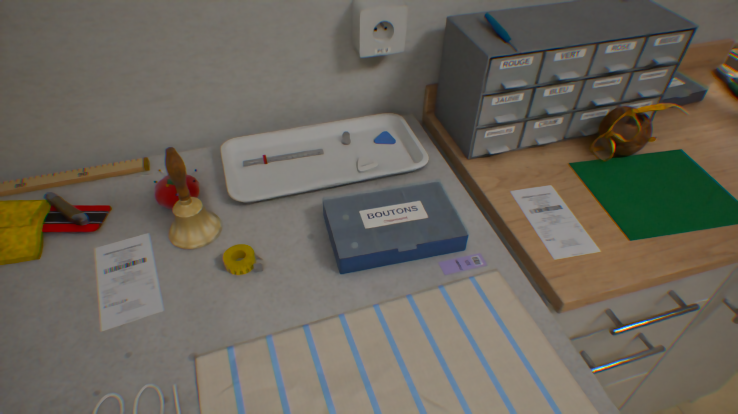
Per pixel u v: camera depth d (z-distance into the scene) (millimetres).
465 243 755
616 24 886
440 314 680
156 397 591
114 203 833
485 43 822
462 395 596
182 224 749
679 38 891
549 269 742
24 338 645
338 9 867
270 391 596
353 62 944
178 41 820
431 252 748
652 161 937
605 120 926
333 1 855
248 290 706
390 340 649
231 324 665
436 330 661
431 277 728
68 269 729
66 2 734
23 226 771
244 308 684
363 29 856
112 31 779
